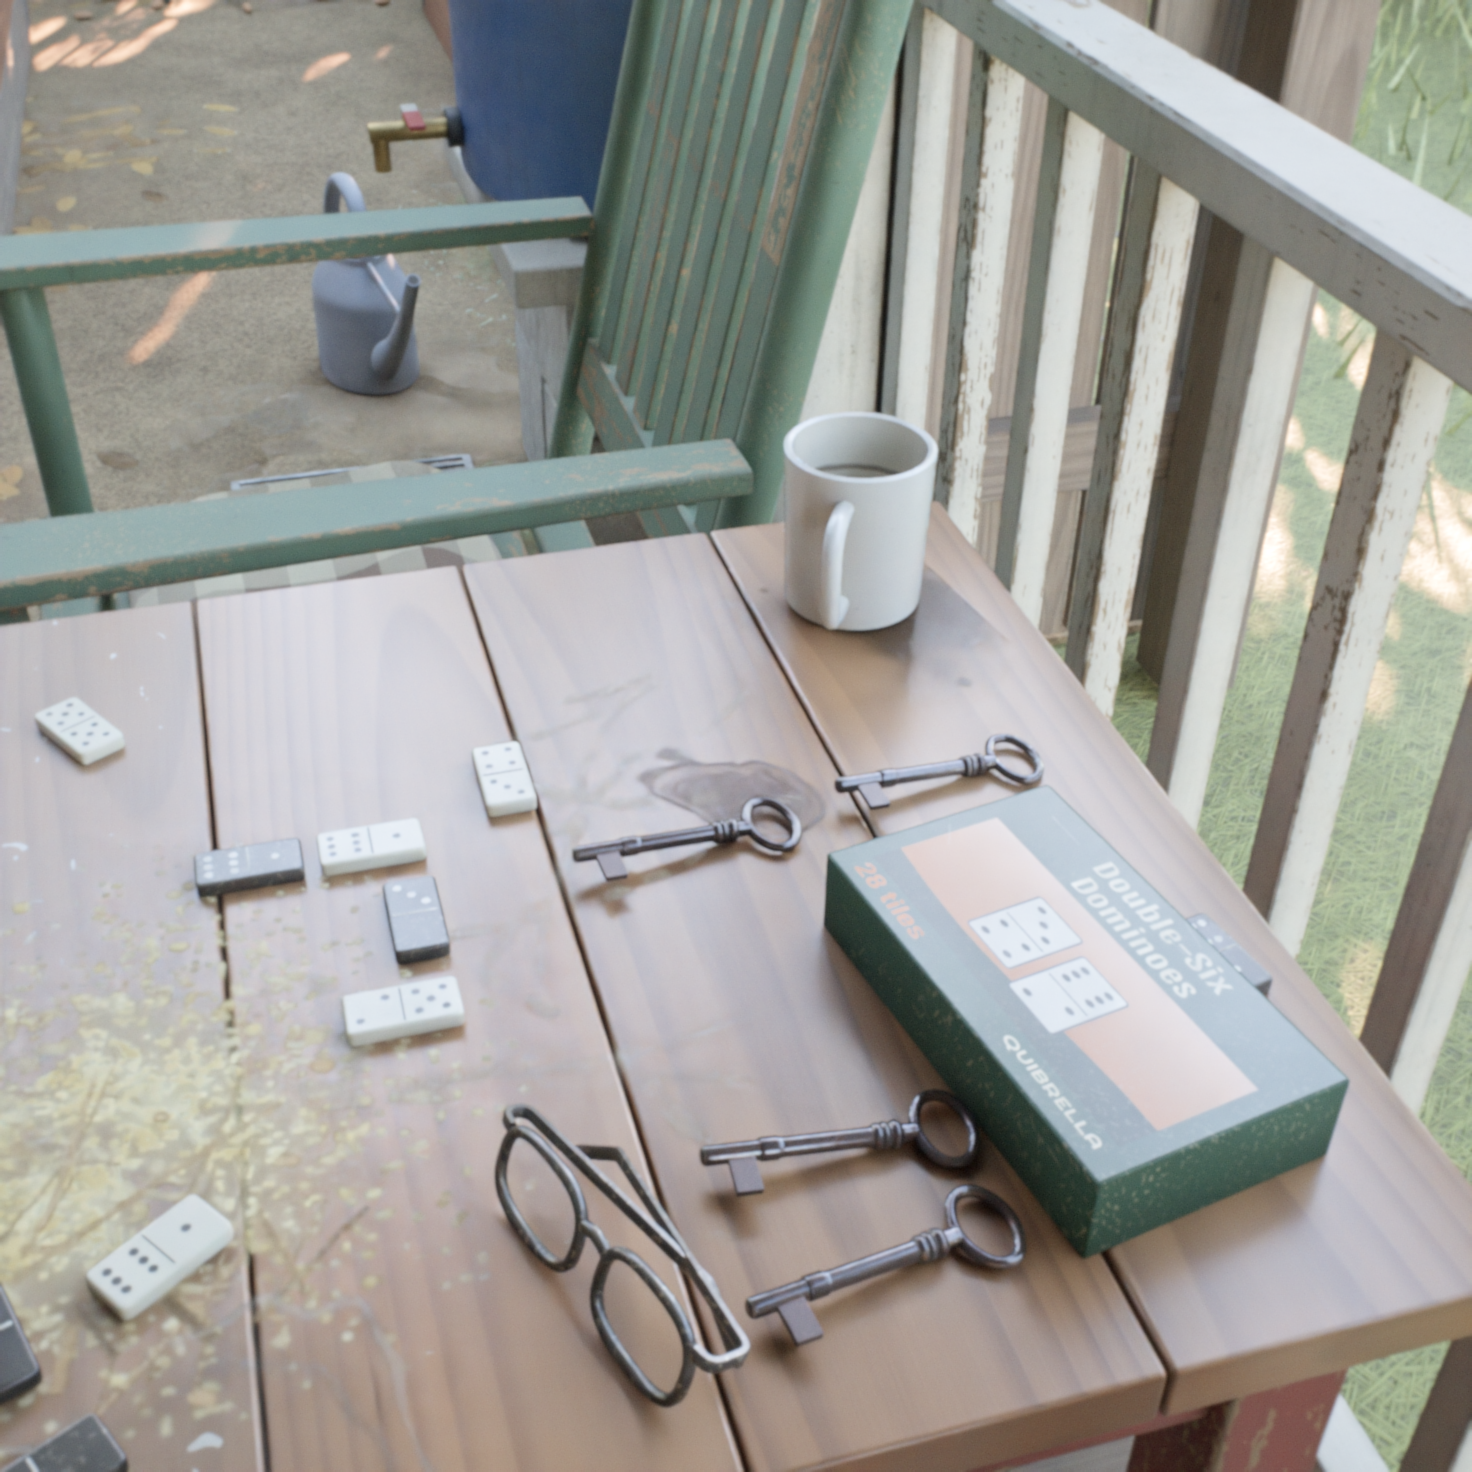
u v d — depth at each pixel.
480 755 0.875
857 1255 0.648
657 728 0.909
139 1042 0.729
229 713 0.915
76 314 3.000
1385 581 0.967
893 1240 0.654
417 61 4.214
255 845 0.818
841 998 0.754
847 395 1.815
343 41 4.343
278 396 2.757
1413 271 0.843
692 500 1.146
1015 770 0.884
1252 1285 0.640
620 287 1.490
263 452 2.607
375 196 3.475
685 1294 0.634
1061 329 1.293
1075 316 1.290
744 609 1.001
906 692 0.938
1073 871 0.759
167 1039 0.730
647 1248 0.649
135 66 4.154
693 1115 0.701
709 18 1.311
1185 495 2.004
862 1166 0.681
